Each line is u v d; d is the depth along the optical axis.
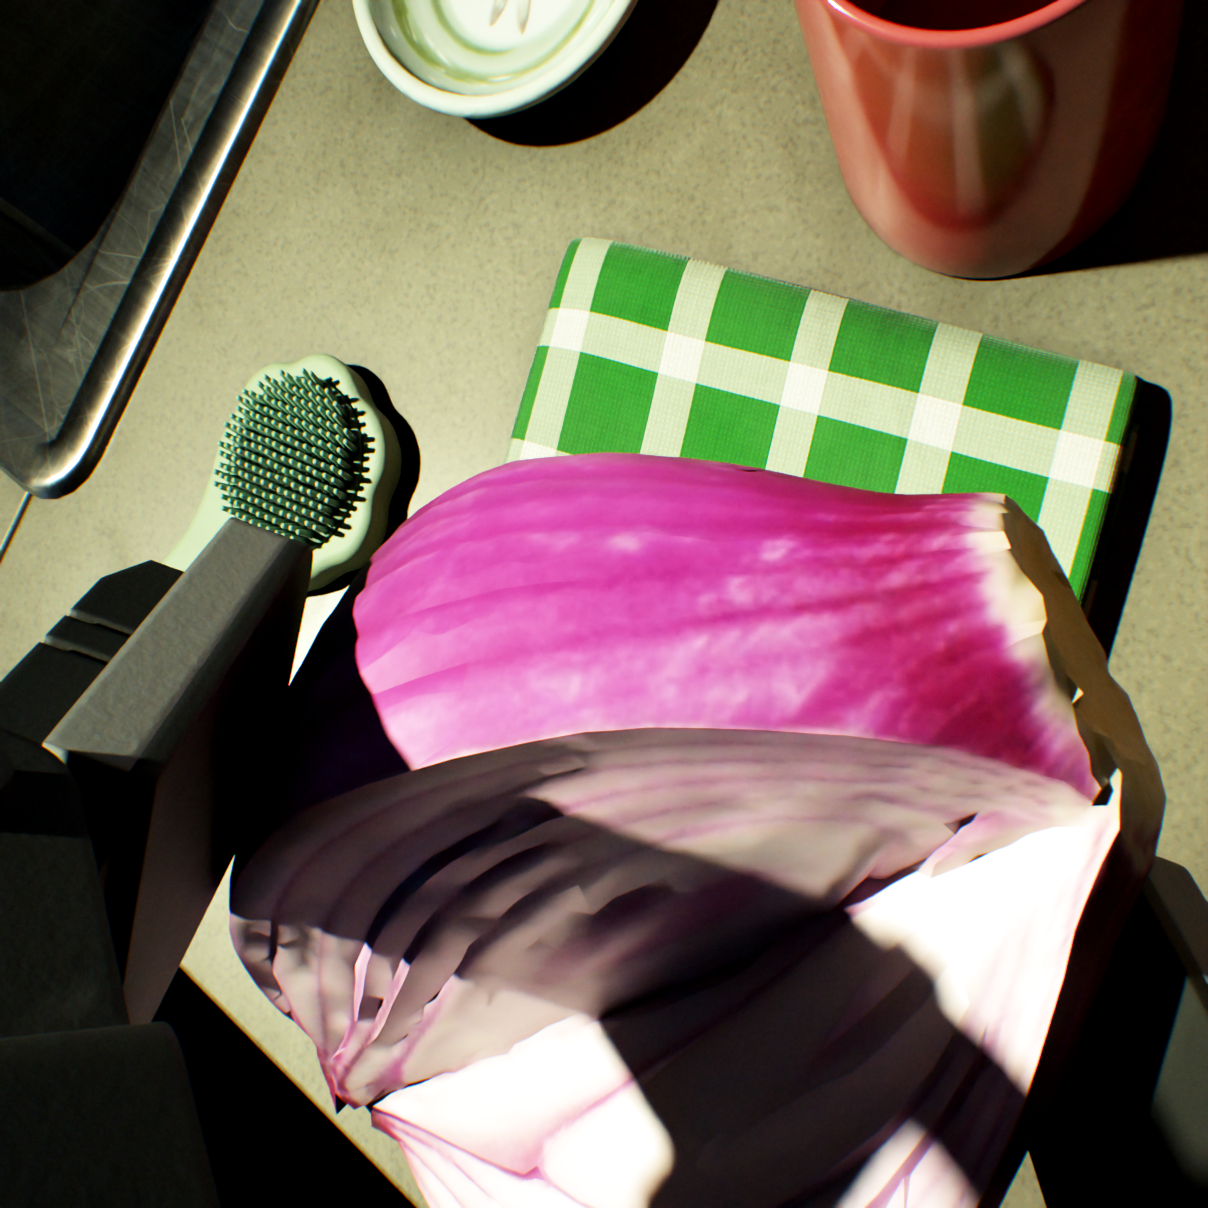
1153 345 0.300
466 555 0.093
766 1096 0.099
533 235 0.362
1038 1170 0.105
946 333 0.308
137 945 0.077
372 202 0.383
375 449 0.356
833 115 0.285
